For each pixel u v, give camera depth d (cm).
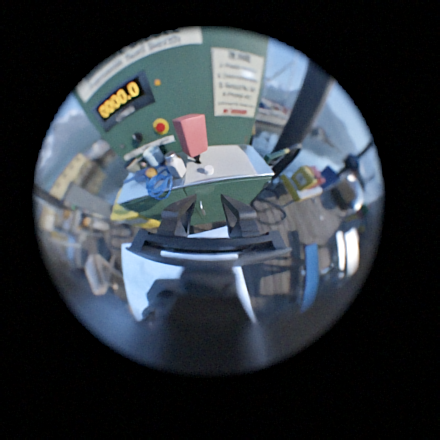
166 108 18.0
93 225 79.0
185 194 31.7
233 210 8.7
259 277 71.0
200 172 29.3
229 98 17.4
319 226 81.1
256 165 29.8
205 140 22.5
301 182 69.0
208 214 63.3
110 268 61.5
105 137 15.7
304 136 52.6
